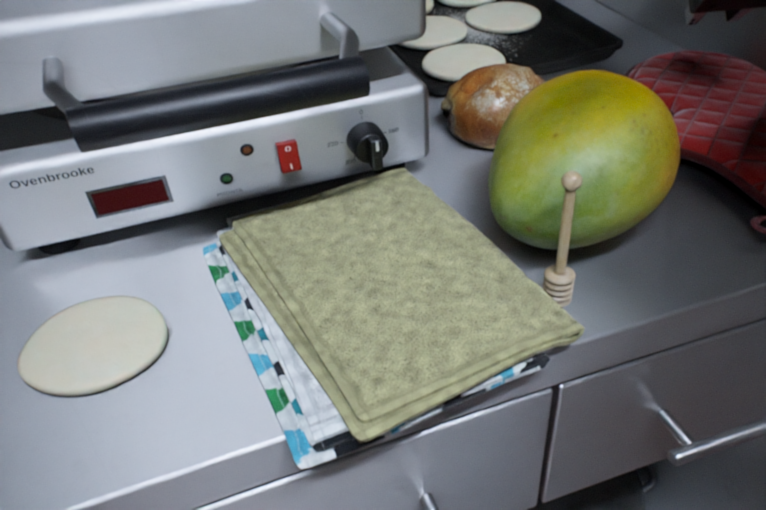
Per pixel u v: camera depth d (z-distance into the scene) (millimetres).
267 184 582
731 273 519
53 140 531
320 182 637
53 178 517
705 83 687
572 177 432
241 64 513
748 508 919
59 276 552
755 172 574
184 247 573
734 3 583
